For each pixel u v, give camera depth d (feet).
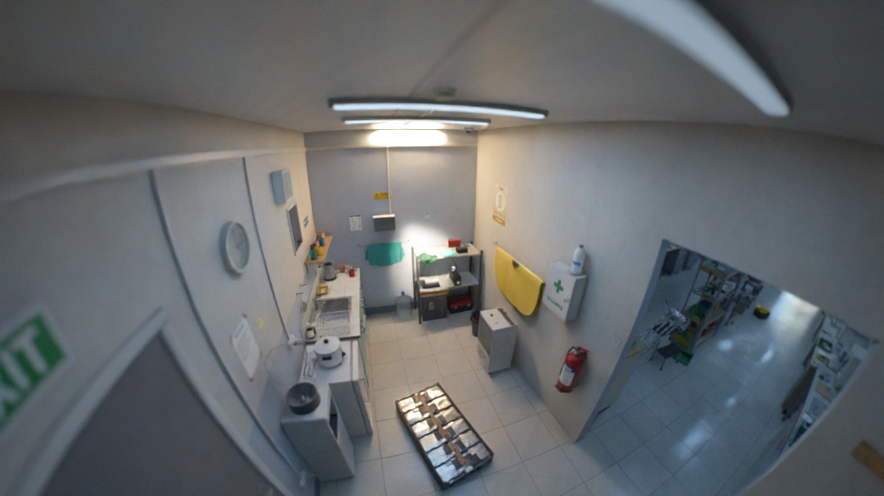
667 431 6.344
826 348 4.790
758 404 6.086
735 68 0.903
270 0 0.874
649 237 4.367
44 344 0.675
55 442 0.550
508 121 7.042
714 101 1.944
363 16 1.195
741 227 2.723
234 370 3.297
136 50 0.854
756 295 12.444
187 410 2.069
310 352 6.797
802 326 9.204
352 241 11.533
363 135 10.079
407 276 12.970
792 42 0.583
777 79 0.965
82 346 1.028
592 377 5.988
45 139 0.752
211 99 2.376
